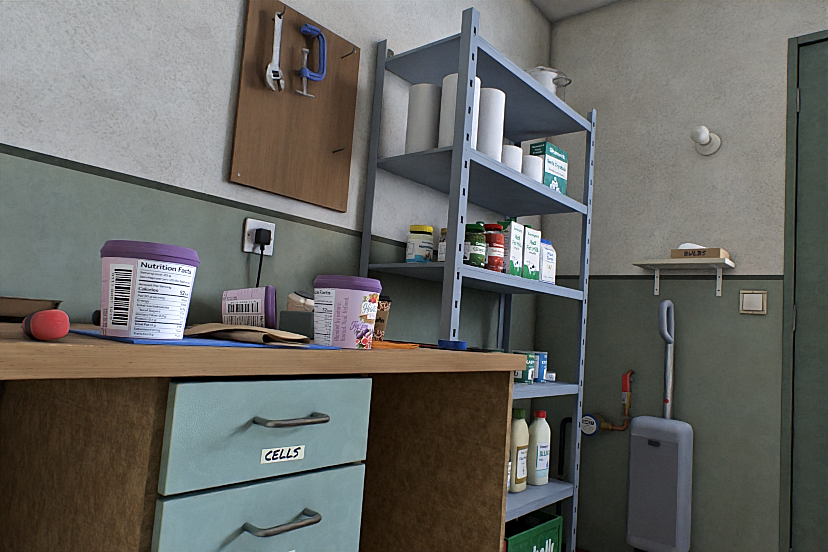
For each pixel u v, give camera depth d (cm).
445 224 203.9
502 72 175.5
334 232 163.5
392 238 182.5
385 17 179.9
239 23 139.9
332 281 89.0
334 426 82.6
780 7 205.6
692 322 212.5
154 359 61.8
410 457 139.6
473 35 154.1
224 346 70.8
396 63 174.9
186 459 65.4
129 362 59.8
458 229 148.8
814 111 196.2
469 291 215.3
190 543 65.8
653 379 219.2
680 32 227.8
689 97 222.7
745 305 200.9
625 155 236.7
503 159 179.0
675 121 225.1
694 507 205.0
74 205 111.8
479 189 193.9
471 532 126.0
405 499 139.1
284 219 150.2
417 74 181.4
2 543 92.3
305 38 153.6
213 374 67.2
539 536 190.2
